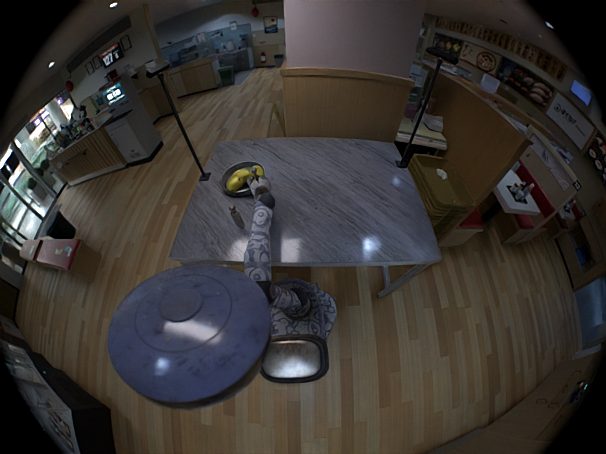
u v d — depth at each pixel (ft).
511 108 3.641
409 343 4.006
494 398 2.694
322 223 2.699
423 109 2.318
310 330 2.996
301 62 2.637
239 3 10.327
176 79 11.984
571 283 3.829
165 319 0.701
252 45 15.028
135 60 6.770
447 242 5.059
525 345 3.275
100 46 4.412
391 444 2.656
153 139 7.909
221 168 3.370
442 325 4.149
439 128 3.877
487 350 3.551
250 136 8.525
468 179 3.404
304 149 3.604
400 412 3.103
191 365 0.566
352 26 1.997
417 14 1.557
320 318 3.111
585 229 3.019
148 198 6.644
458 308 4.339
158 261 5.182
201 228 2.677
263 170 3.181
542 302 3.888
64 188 8.206
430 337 4.024
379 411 3.184
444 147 3.863
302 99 3.231
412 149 4.371
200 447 2.553
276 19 12.533
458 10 5.127
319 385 3.616
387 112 3.374
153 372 0.490
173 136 9.305
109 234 5.736
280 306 1.994
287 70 2.687
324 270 5.091
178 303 0.787
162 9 6.043
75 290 4.350
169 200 6.509
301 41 2.285
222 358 0.630
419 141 3.874
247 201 2.922
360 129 3.807
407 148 3.032
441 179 3.986
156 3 4.407
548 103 3.713
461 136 3.362
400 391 3.395
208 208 2.870
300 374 1.119
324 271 5.077
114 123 5.577
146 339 0.592
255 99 11.316
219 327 0.748
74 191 7.705
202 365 0.580
